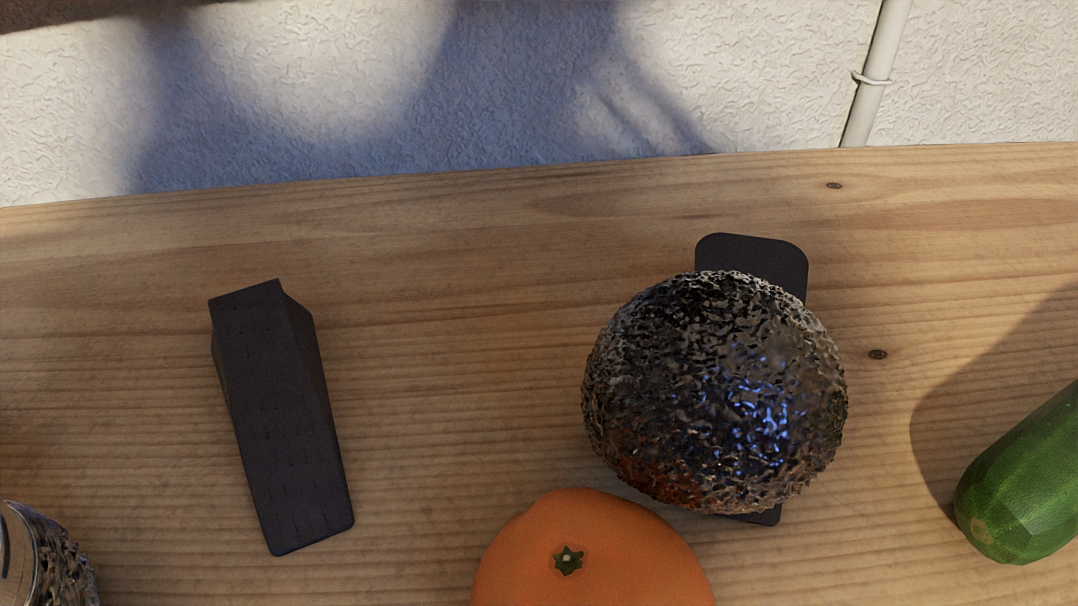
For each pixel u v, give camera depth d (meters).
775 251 0.281
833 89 0.412
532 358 0.284
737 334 0.162
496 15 0.372
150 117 0.405
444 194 0.380
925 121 0.430
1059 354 0.267
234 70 0.387
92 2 0.352
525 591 0.168
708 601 0.168
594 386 0.187
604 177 0.385
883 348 0.277
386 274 0.330
